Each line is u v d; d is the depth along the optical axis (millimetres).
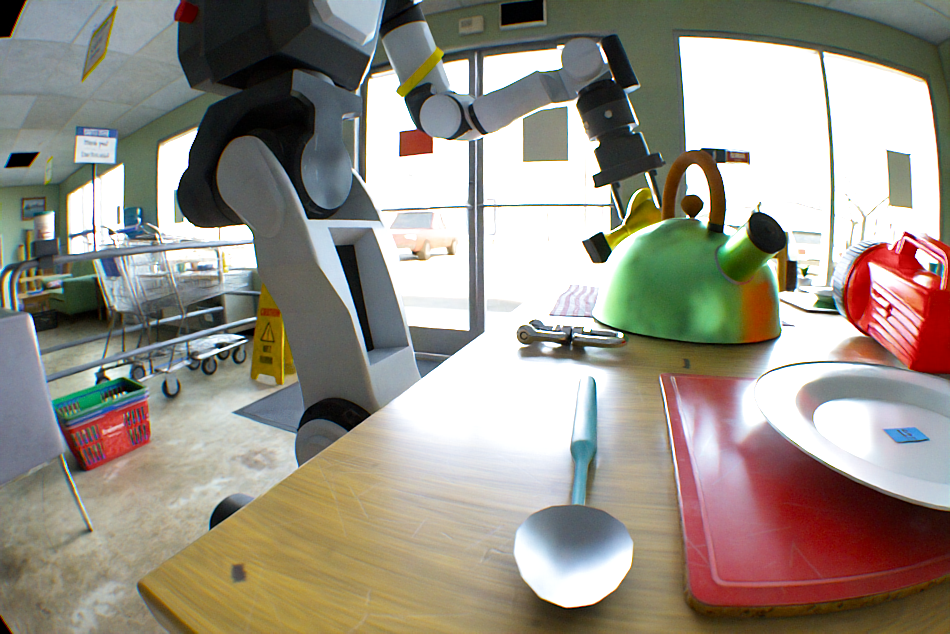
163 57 2211
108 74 2112
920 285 235
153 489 1071
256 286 3228
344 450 190
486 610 99
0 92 1284
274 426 1679
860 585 73
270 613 88
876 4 1263
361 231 473
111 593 579
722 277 375
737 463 157
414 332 2872
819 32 1625
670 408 223
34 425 624
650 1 1939
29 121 2129
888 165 1672
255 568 105
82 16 1229
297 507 142
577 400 234
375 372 419
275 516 134
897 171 1652
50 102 2038
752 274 357
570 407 245
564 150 2362
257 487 1213
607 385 280
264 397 1996
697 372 299
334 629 87
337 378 420
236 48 355
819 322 462
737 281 371
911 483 91
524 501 153
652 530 130
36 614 322
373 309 500
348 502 149
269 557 112
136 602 593
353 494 154
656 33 1974
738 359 325
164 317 3309
